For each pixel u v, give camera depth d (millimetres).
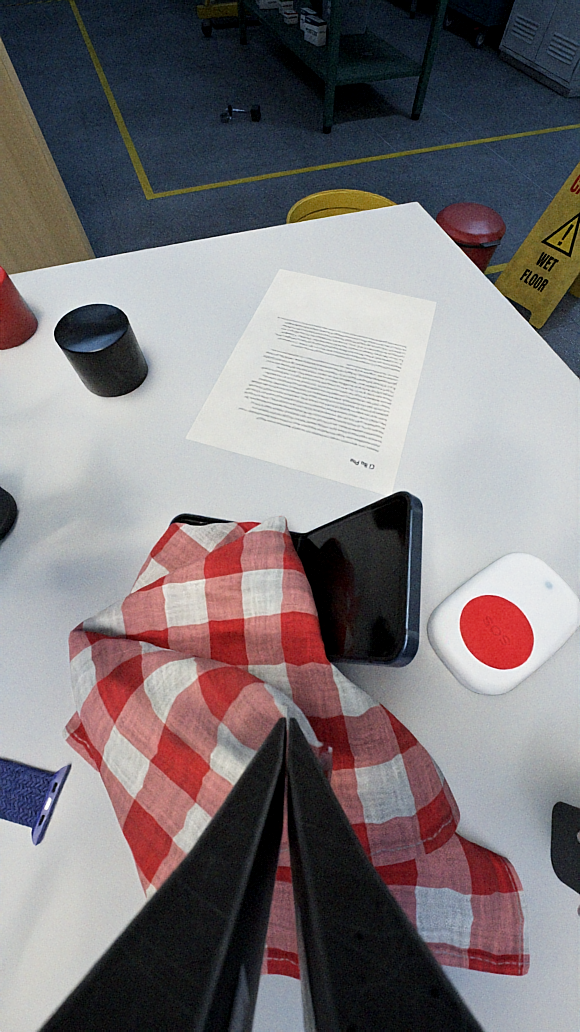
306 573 195
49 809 160
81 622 198
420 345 291
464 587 197
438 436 254
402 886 144
